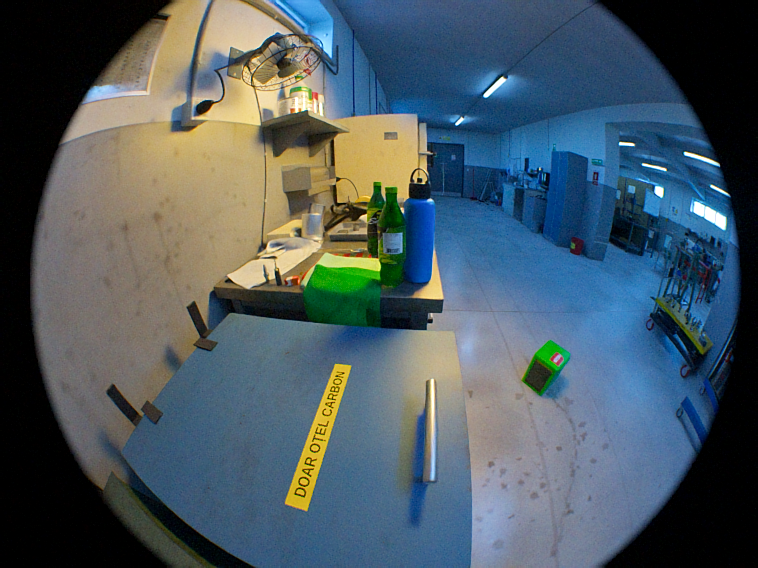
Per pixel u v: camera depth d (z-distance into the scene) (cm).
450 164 817.6
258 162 75.1
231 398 31.3
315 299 53.4
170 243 42.1
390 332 48.1
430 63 217.9
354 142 140.6
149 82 16.7
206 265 56.9
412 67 236.2
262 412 30.0
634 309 167.3
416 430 28.5
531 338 154.9
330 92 128.0
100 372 18.2
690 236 232.3
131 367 28.0
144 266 34.1
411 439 27.3
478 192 842.9
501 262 284.1
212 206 56.3
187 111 32.7
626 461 47.9
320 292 53.2
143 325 33.6
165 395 27.9
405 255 53.0
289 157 97.3
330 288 53.1
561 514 43.5
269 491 18.8
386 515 17.6
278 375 37.2
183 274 47.8
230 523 12.7
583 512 38.0
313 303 53.5
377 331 48.5
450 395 33.6
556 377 110.1
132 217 28.5
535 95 251.6
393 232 48.1
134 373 28.5
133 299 30.9
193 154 43.2
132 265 30.4
